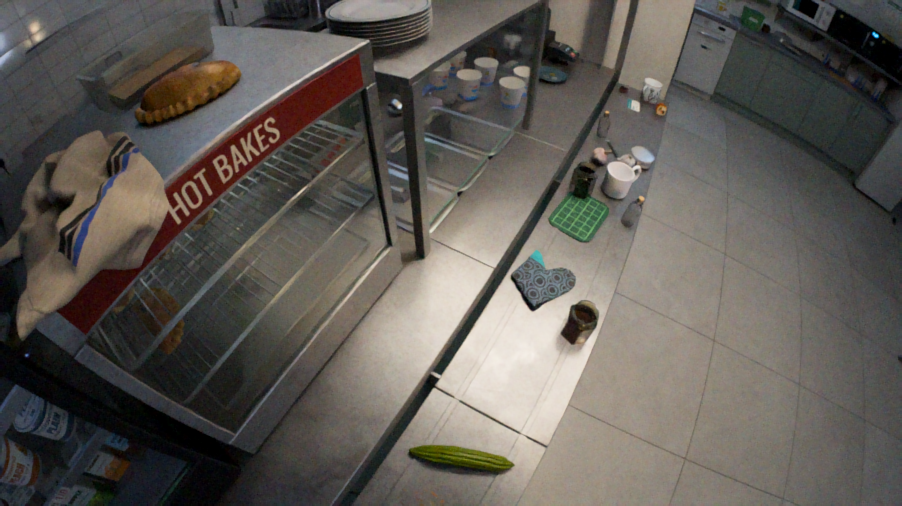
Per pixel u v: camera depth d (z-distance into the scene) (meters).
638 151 1.174
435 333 0.774
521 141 1.155
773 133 2.949
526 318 0.853
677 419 1.457
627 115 1.376
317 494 0.578
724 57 2.745
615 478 1.330
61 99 1.209
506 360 0.794
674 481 1.289
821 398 1.397
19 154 1.098
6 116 0.962
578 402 1.543
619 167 1.081
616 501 1.270
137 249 0.271
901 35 1.603
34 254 0.228
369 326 0.784
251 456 0.611
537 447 0.681
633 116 1.374
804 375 1.496
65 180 0.241
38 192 0.252
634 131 1.308
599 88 1.394
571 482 1.337
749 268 1.947
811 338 1.625
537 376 0.770
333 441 0.639
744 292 1.845
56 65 1.101
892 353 1.466
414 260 0.884
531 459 0.667
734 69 2.768
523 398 0.743
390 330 0.778
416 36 0.590
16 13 0.793
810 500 1.089
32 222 0.242
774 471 1.226
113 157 0.276
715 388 1.525
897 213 2.351
